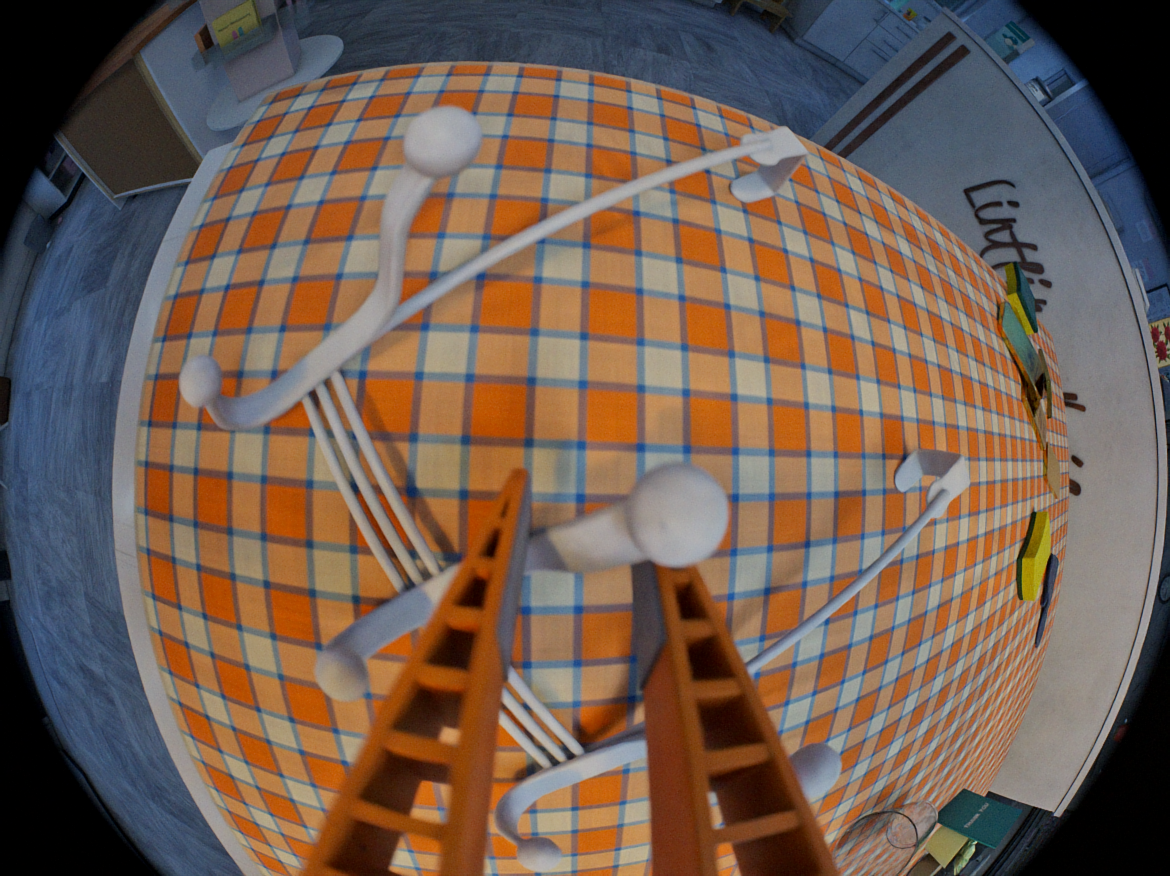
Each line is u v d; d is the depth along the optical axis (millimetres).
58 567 462
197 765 92
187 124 451
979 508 224
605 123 185
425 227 158
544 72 183
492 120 171
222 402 105
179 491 120
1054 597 301
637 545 73
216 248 133
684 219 185
